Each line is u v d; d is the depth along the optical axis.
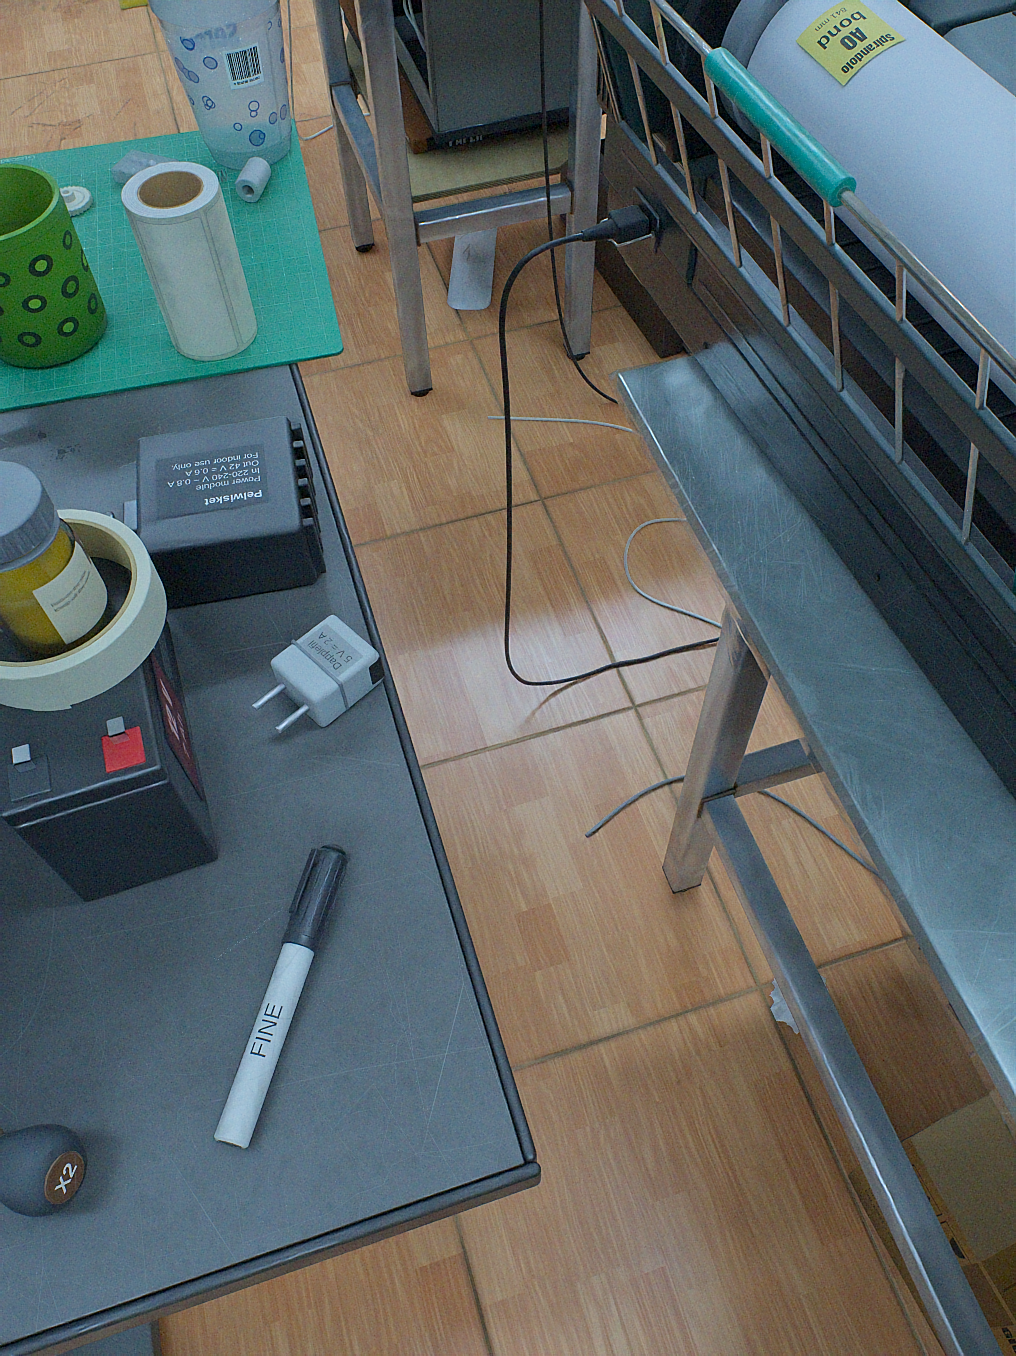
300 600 0.593
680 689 1.442
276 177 0.819
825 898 1.273
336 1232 0.419
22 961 0.482
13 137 2.242
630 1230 1.082
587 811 1.344
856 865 1.296
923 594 0.652
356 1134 0.438
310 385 1.795
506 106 1.528
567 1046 1.184
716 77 0.506
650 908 1.271
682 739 1.399
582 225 1.594
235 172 0.823
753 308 0.648
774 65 0.640
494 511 1.628
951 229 0.543
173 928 0.489
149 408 0.682
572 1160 1.119
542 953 1.243
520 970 1.233
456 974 0.474
